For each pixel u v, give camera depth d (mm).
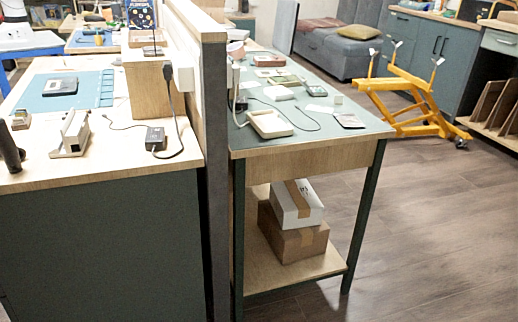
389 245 1734
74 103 1176
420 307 1432
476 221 1919
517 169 2420
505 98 2497
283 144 973
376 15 4123
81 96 1232
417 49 3215
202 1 2463
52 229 882
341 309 1410
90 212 894
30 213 842
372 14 4182
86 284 1003
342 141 1034
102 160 879
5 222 833
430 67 3101
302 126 1073
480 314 1415
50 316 1018
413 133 2713
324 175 2257
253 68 1574
